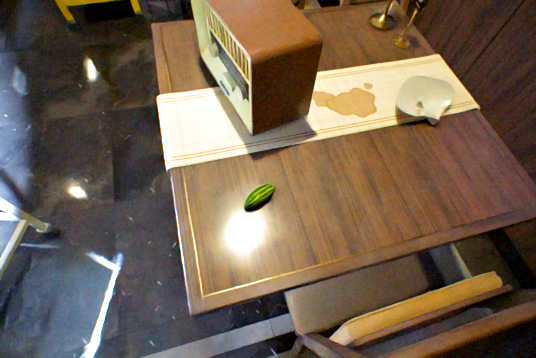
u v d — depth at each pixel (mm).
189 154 732
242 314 1262
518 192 759
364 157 772
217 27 745
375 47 989
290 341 1228
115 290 1266
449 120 859
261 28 593
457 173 772
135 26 2077
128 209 1441
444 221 703
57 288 1252
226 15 609
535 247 1308
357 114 839
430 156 791
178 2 2245
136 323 1214
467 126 853
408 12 1745
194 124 778
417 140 813
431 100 868
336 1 2416
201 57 900
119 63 1897
